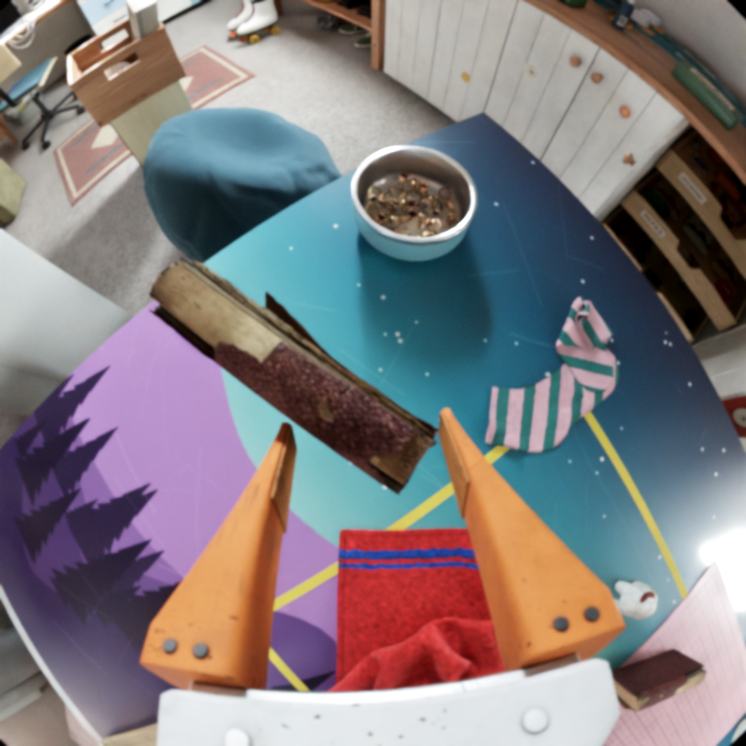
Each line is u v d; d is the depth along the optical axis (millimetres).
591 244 516
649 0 597
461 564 421
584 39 652
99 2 1159
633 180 704
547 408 461
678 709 340
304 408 148
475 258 508
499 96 1082
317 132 1415
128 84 824
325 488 447
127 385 474
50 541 423
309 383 149
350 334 486
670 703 347
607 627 65
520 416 460
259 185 897
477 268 505
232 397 470
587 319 460
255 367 149
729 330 876
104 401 470
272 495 124
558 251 512
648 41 633
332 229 519
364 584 419
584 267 507
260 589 96
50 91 1675
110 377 477
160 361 481
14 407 596
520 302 495
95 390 473
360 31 1594
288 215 525
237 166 880
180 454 455
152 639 71
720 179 774
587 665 56
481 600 406
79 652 384
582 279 503
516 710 50
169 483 447
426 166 498
